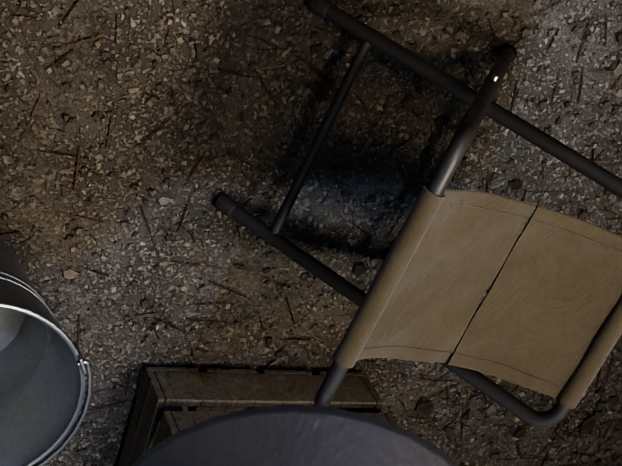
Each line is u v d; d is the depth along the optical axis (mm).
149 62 1463
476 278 1313
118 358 1666
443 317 1324
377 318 1234
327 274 1521
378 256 1735
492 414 1982
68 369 1427
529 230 1307
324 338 1776
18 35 1390
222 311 1687
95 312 1615
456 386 1921
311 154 1511
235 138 1557
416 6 1552
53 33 1403
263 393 1696
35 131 1457
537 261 1330
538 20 1628
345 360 1248
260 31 1494
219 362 1731
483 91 1331
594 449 2117
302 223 1660
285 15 1494
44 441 1433
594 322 1374
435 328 1327
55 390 1453
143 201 1554
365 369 1830
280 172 1606
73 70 1435
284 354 1765
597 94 1726
